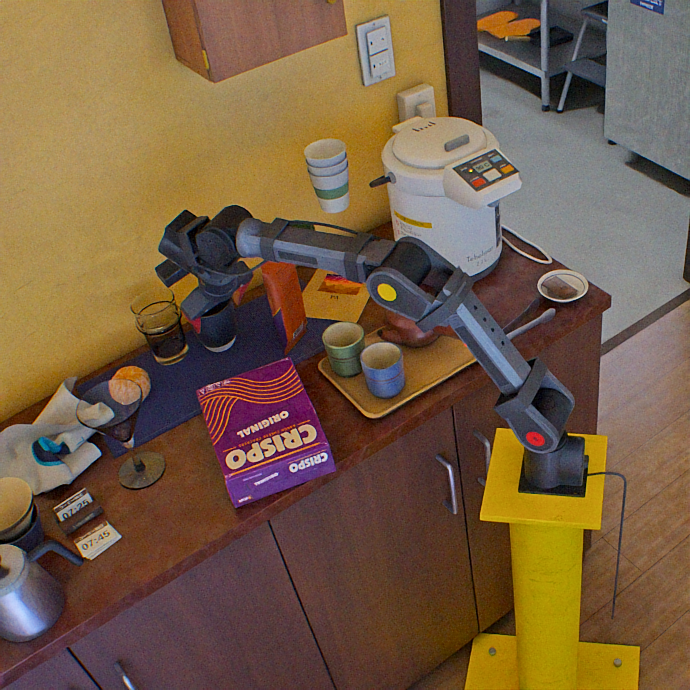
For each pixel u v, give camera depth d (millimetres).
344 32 1350
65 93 1226
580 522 1277
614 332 2861
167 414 1424
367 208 1770
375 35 1538
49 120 1231
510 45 3996
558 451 1265
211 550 1255
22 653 1110
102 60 1239
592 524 1275
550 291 1623
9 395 1422
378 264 1124
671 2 2896
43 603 1121
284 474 1289
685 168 3259
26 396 1447
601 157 3640
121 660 1253
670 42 2995
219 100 1416
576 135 3775
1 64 1134
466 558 1794
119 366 1509
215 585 1315
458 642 1971
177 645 1324
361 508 1467
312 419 1328
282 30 1274
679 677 2013
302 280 1669
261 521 1298
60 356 1457
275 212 1621
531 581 1453
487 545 1824
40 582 1119
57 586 1165
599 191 3454
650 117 3261
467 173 1457
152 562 1220
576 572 1470
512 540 1423
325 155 1543
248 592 1378
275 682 1562
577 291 1613
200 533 1257
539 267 1688
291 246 1159
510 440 1390
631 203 3392
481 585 1900
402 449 1459
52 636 1130
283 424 1323
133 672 1285
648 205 3382
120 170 1359
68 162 1289
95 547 1229
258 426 1320
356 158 1683
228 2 1189
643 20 3034
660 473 2446
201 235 1182
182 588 1268
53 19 1152
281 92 1490
